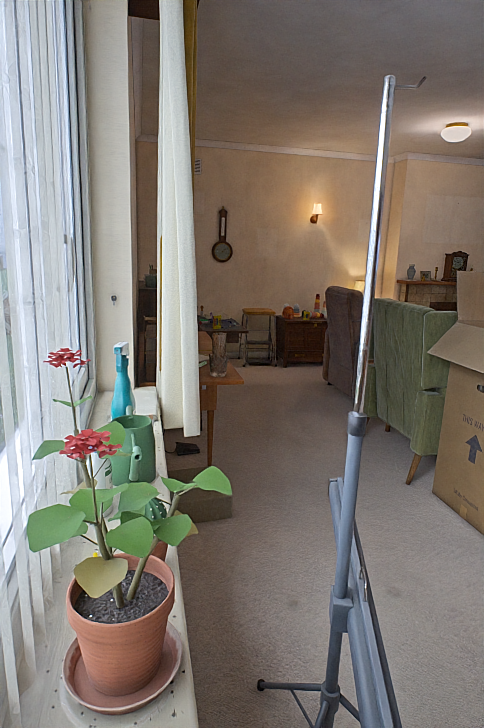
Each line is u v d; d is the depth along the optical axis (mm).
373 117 4033
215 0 2235
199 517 2259
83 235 1481
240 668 1480
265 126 4454
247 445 3194
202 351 2566
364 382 871
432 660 1534
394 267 5684
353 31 2494
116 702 522
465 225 5720
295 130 4559
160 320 1619
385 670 813
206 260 5426
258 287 5636
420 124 4189
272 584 1863
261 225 5472
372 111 3867
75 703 523
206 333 3119
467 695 1414
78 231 1427
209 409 2684
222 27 2505
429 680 1461
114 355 1642
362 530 2252
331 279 5817
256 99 3673
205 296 5521
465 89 3281
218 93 3565
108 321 1611
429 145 4956
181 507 2215
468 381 2330
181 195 1362
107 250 1557
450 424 2469
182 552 2040
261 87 3401
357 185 5613
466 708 1372
